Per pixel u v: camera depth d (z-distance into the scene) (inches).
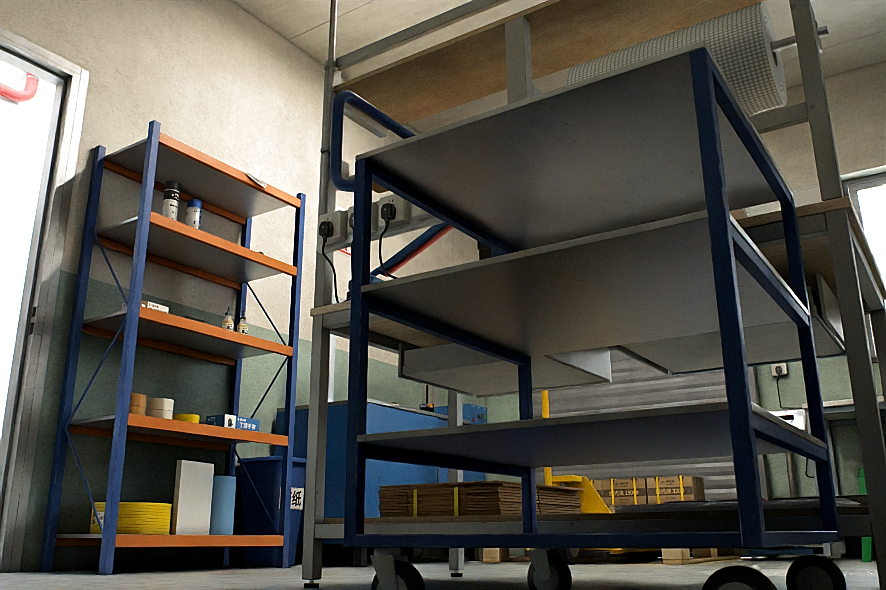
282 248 173.64
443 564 154.47
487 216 67.99
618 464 205.80
